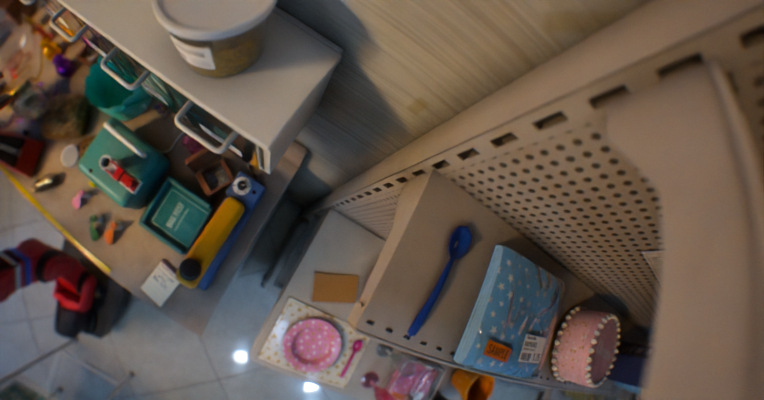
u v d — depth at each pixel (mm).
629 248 259
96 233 506
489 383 831
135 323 1089
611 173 188
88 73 538
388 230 749
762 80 90
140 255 567
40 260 530
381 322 268
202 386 1163
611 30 139
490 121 235
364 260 853
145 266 567
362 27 274
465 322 309
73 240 478
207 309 617
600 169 192
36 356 718
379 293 274
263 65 269
